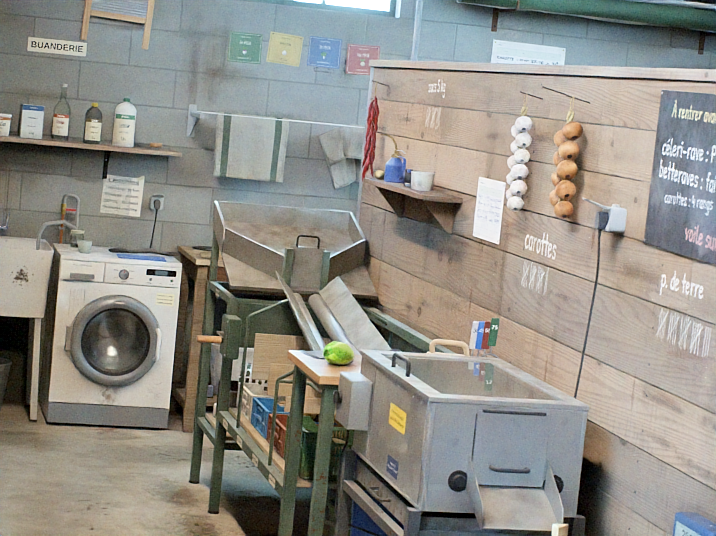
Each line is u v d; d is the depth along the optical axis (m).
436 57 9.940
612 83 5.309
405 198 7.407
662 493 4.761
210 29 9.635
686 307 4.701
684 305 4.714
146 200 9.658
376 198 7.861
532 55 10.066
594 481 5.222
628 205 5.127
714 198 4.568
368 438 5.487
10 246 9.396
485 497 4.899
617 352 5.126
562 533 3.691
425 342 6.738
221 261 9.140
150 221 9.676
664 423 4.778
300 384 6.149
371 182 7.350
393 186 7.016
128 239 9.660
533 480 4.963
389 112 7.755
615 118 5.267
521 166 5.858
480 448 4.917
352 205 9.925
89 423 9.099
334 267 7.662
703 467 4.532
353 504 5.696
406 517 4.920
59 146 9.520
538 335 5.761
